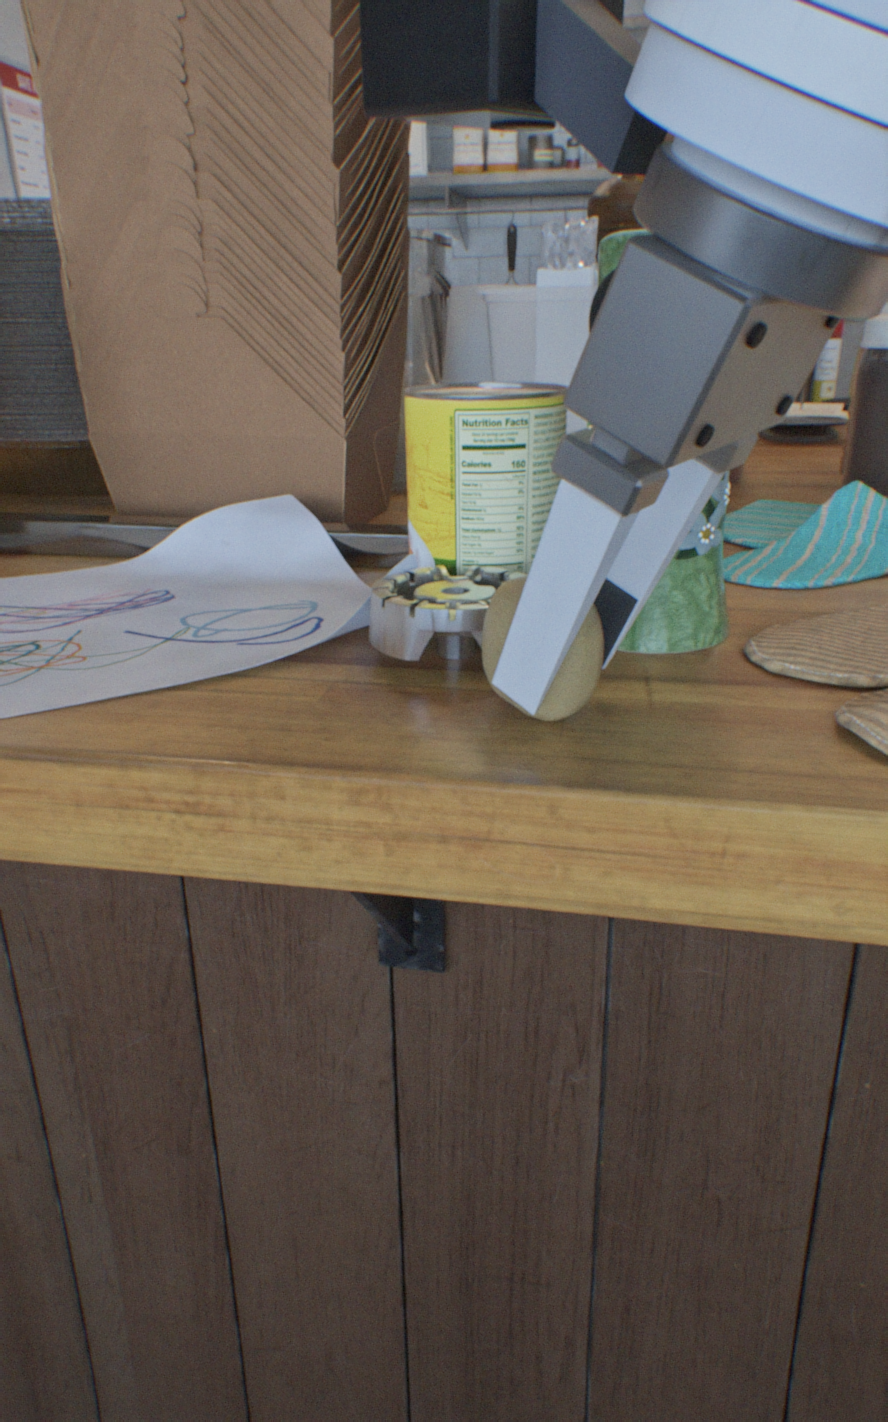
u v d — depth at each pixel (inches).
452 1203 28.60
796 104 8.00
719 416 10.22
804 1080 24.74
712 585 16.56
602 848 12.08
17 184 149.74
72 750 13.17
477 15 9.85
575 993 25.11
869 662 15.31
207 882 26.04
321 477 24.24
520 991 25.41
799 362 11.21
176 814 13.10
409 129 24.49
